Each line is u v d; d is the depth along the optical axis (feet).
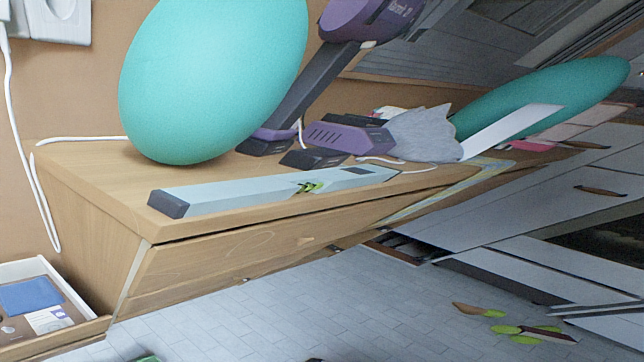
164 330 2.867
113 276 1.287
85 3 0.821
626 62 1.163
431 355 2.847
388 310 3.370
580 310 3.273
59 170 0.954
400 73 1.690
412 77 1.773
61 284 1.770
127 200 0.714
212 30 0.510
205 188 0.669
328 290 3.608
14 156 1.289
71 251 1.805
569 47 2.323
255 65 0.554
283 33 0.521
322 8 1.114
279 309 3.248
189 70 0.568
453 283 3.943
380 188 0.978
